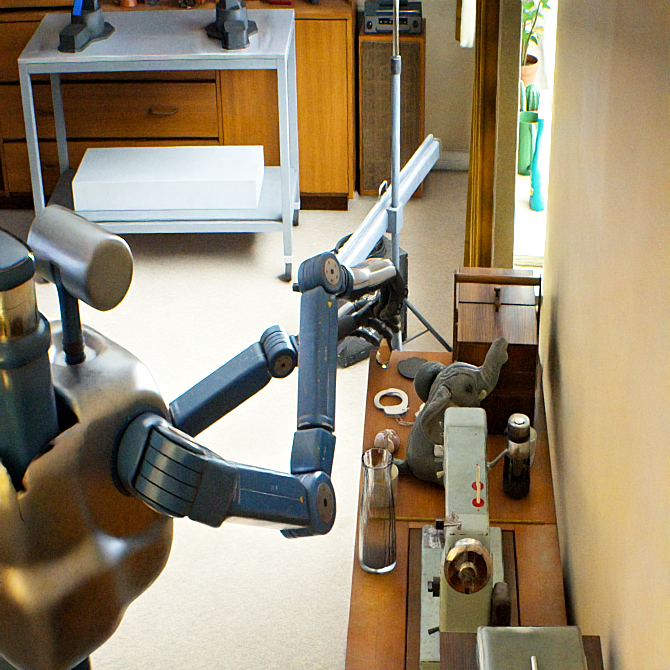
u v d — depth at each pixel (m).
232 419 4.565
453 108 5.965
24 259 2.150
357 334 3.295
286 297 5.195
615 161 2.108
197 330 5.000
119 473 2.412
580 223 2.602
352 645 2.532
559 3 3.070
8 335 2.177
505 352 2.815
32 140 4.964
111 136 5.537
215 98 5.460
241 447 4.445
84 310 5.102
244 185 5.175
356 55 5.720
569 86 2.831
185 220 5.179
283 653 3.722
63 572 2.357
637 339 1.870
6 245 2.183
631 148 1.937
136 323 5.033
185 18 5.132
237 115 5.497
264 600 3.883
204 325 5.028
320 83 5.431
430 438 2.818
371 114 5.676
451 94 5.933
